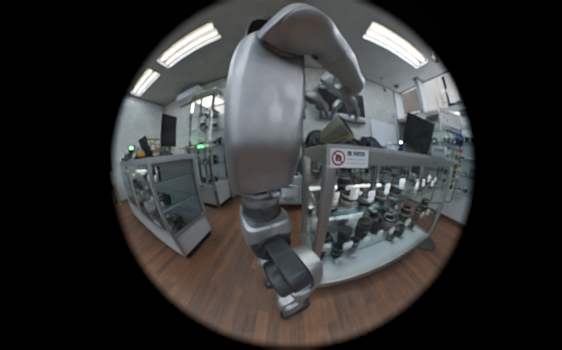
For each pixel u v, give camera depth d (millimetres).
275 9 326
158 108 1182
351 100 325
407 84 971
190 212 711
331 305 263
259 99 101
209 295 232
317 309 252
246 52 74
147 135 1044
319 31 57
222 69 1147
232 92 87
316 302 299
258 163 126
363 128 1566
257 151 116
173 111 1432
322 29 54
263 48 81
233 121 95
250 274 488
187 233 500
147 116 924
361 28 414
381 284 288
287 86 115
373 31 403
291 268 126
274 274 117
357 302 237
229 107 91
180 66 648
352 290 329
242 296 305
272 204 195
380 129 1539
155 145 1331
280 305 164
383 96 1429
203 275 351
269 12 355
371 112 1508
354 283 375
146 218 348
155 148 1341
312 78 1424
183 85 1097
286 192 1357
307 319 197
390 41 425
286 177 167
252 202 178
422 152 363
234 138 99
